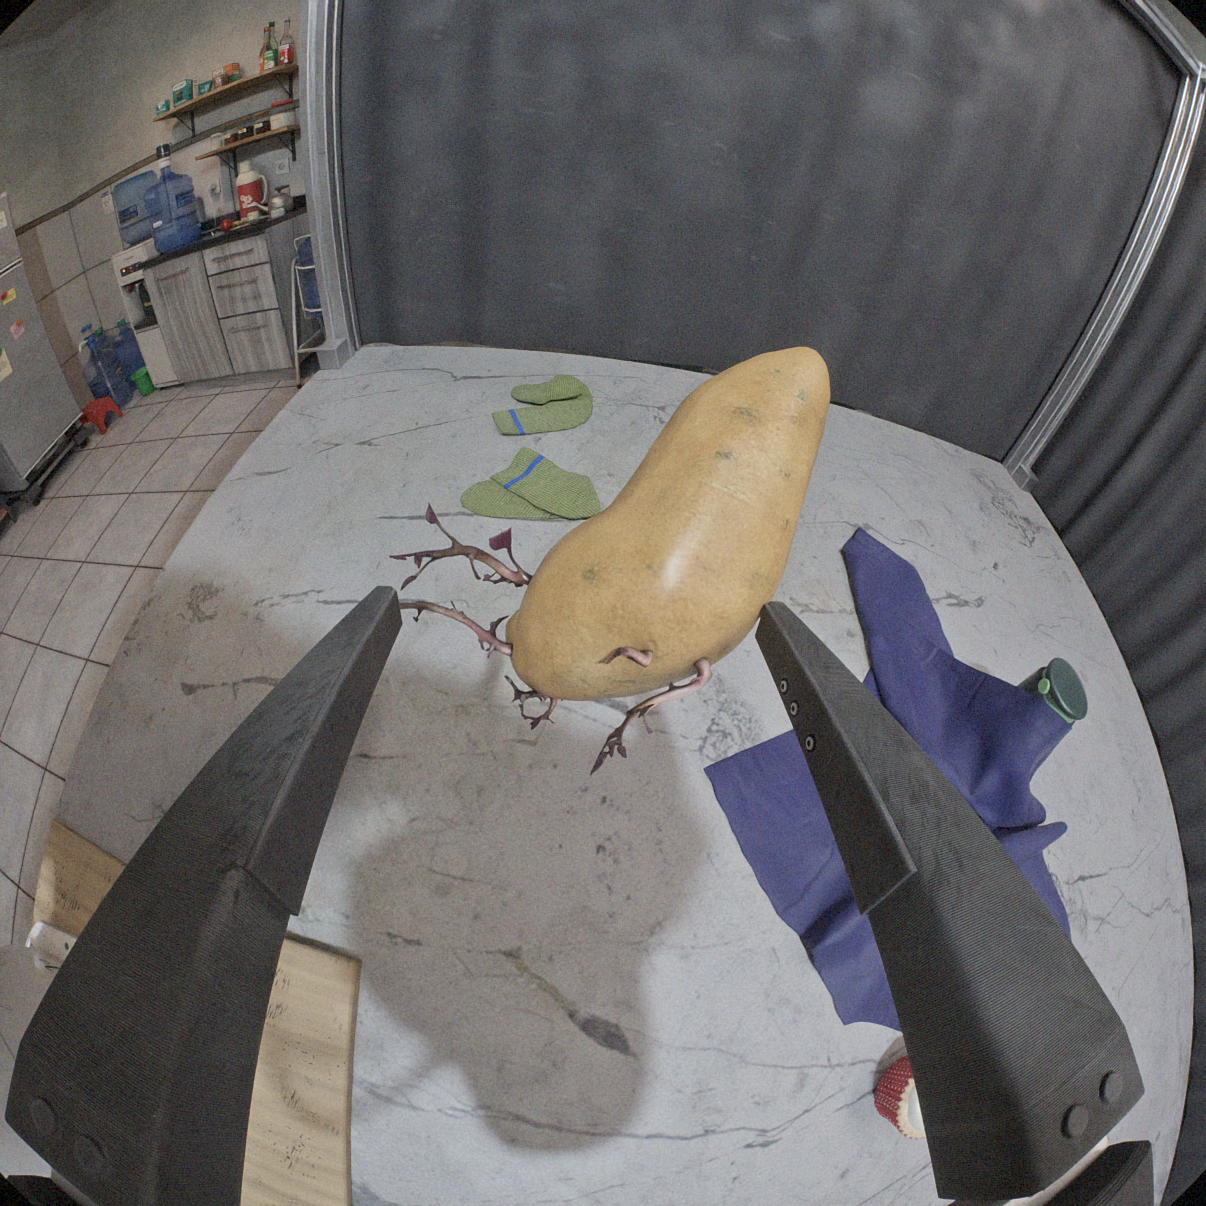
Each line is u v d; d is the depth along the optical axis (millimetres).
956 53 199
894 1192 109
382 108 345
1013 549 546
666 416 582
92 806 211
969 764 308
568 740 320
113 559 1181
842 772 68
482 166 437
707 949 243
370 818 268
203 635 321
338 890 235
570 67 328
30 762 694
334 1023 175
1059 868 269
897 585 446
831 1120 163
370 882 243
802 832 291
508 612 377
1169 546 371
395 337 640
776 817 298
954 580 477
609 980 228
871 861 56
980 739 310
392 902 238
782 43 272
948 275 481
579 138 412
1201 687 296
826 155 391
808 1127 161
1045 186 306
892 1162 129
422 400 551
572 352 1823
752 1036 207
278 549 385
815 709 80
